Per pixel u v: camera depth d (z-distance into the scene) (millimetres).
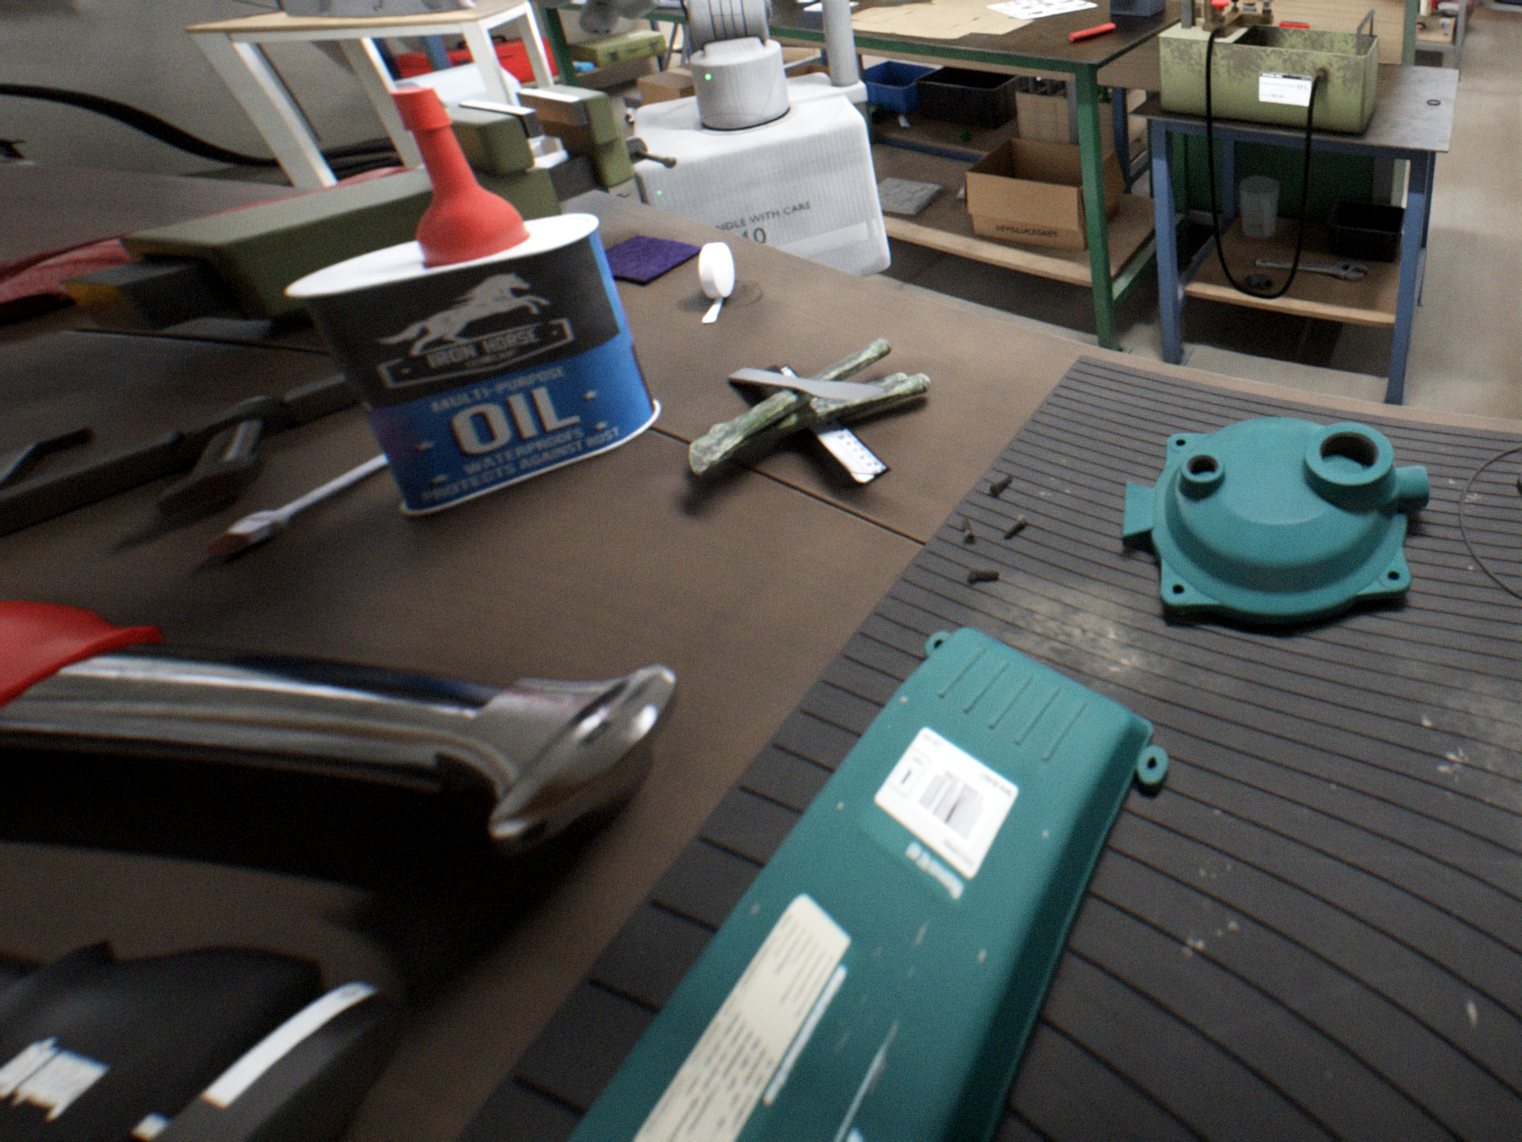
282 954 250
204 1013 238
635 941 247
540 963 251
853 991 212
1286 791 272
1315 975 231
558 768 262
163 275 515
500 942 256
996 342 593
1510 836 261
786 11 1998
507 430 399
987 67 2452
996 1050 211
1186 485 398
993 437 484
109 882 291
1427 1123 214
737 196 965
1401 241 2135
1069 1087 217
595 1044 233
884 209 2157
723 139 974
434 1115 234
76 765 323
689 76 2483
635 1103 205
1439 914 243
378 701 297
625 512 387
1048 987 228
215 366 521
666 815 273
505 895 264
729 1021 211
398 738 286
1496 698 309
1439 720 299
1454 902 245
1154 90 2310
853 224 1111
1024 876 227
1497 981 232
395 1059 243
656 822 272
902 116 2870
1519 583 374
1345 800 270
